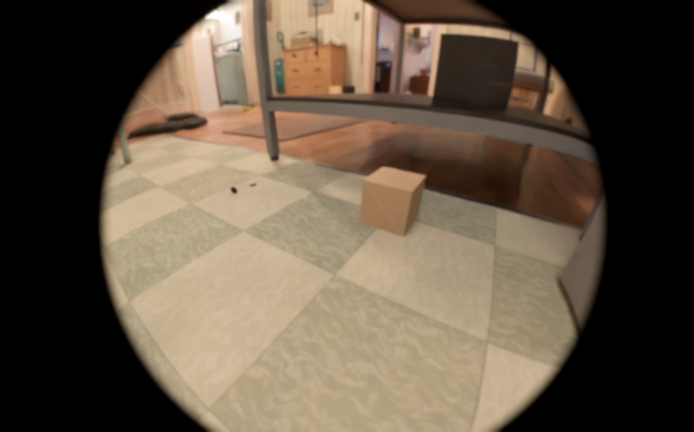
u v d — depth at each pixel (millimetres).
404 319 285
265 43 637
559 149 385
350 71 3078
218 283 324
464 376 221
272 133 788
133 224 450
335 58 2801
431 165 844
